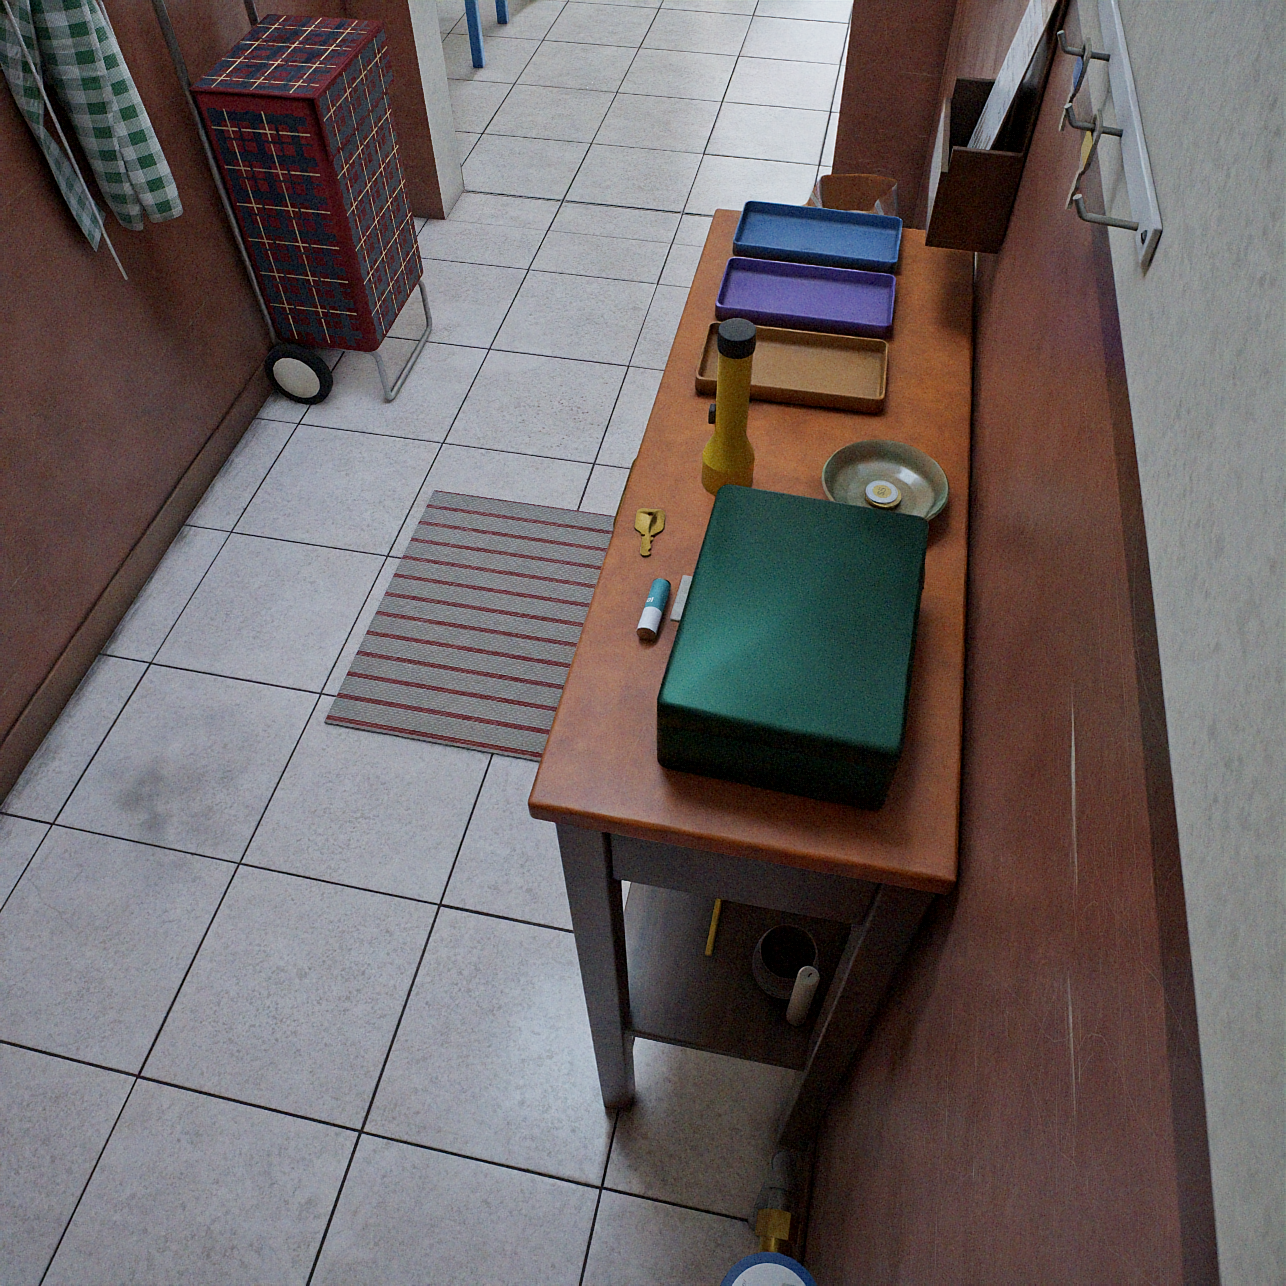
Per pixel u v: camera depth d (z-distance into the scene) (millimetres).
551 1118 1320
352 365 2260
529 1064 1361
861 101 2184
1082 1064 374
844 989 841
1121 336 478
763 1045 1062
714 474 821
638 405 2168
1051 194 706
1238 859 279
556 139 2869
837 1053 970
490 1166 1286
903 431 887
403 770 1636
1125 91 522
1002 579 672
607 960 900
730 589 682
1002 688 619
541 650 1772
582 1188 1270
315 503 2000
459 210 2645
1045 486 589
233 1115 1323
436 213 2609
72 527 1673
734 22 3342
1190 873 309
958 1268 495
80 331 1617
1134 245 478
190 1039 1382
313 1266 1219
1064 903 428
